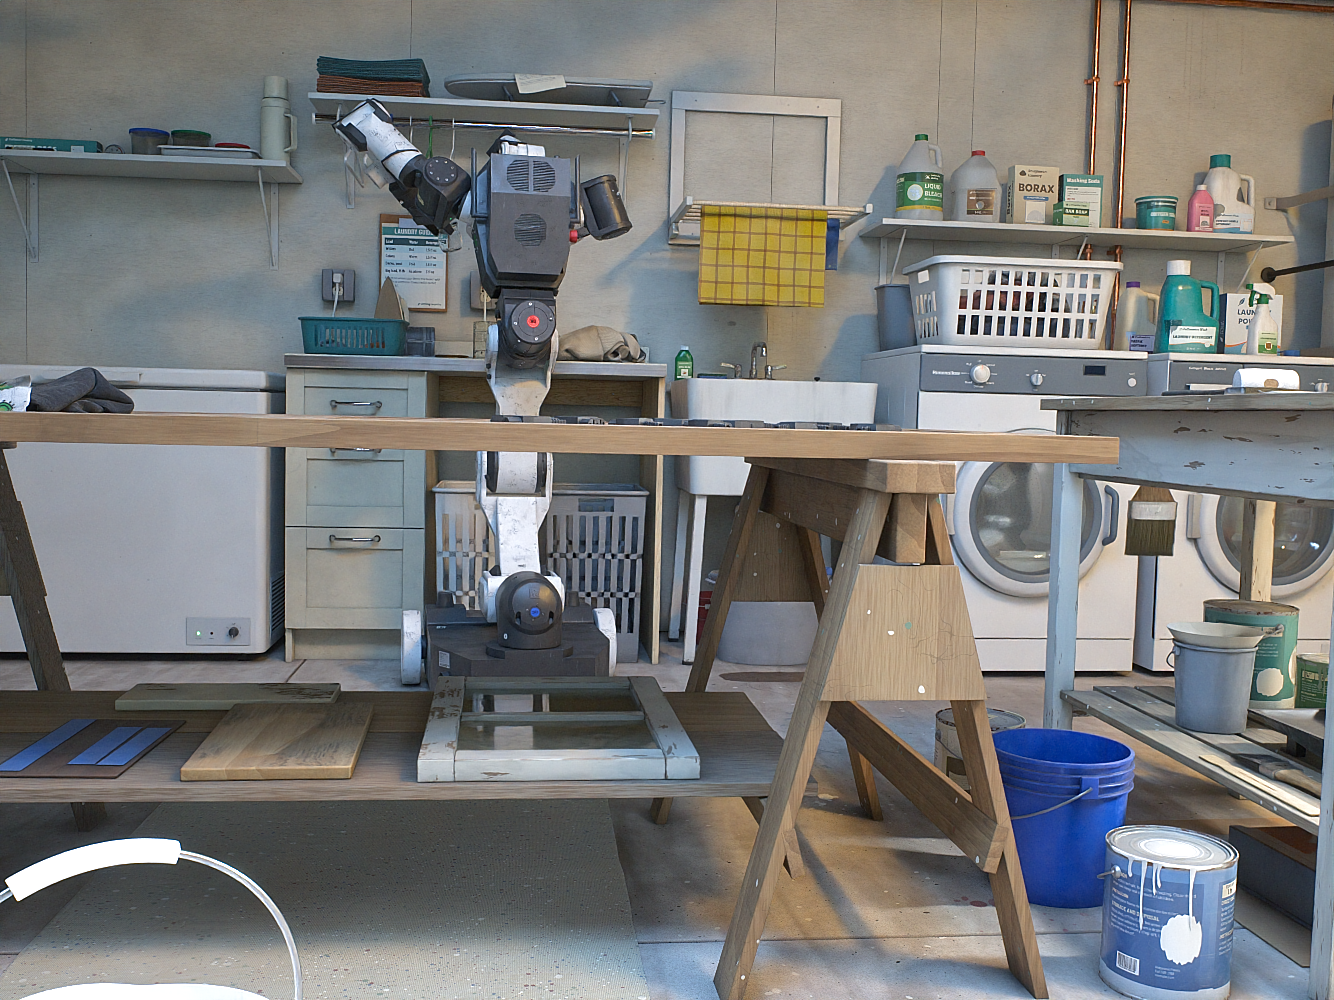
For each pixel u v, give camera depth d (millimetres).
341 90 3930
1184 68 4501
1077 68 4459
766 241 3983
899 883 2073
